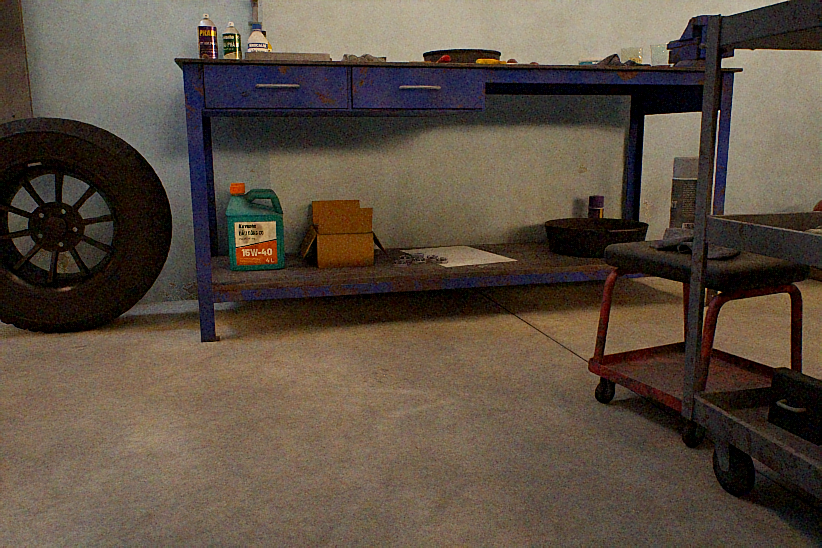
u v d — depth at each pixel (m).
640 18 3.036
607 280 1.643
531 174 3.048
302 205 2.841
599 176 3.126
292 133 2.780
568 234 2.665
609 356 1.709
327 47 2.752
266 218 2.416
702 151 1.198
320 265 2.477
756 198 3.338
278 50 2.712
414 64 2.191
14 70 2.481
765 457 1.093
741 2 3.134
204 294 2.187
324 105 2.161
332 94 2.160
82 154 2.232
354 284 2.298
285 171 2.801
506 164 3.013
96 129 2.264
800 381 1.177
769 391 1.316
